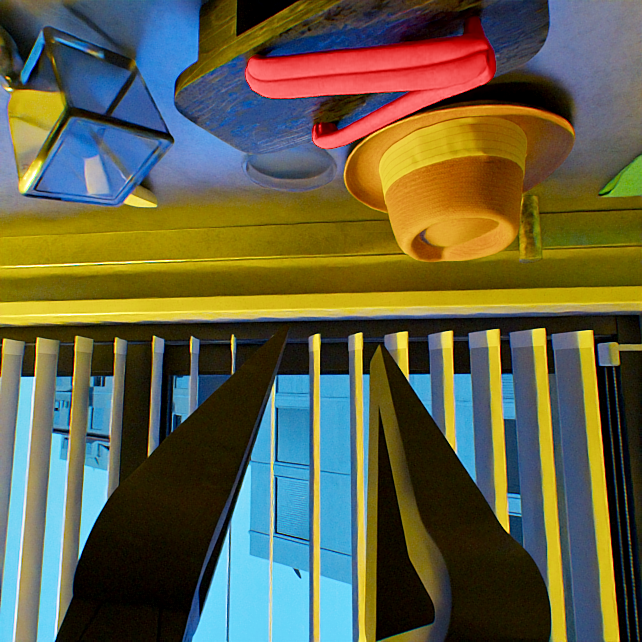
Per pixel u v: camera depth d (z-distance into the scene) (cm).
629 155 52.4
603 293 70.2
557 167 52.6
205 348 99.3
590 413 75.1
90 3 30.5
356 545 79.0
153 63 36.5
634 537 80.4
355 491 80.4
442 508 9.4
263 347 12.1
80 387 89.3
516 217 46.1
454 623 7.4
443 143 44.1
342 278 78.5
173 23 32.3
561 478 190.3
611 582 70.7
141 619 7.0
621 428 83.9
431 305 73.1
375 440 12.5
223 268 81.3
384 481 11.9
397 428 11.0
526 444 79.5
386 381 12.3
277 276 79.9
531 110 39.6
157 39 33.9
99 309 79.8
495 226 49.3
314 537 79.0
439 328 88.6
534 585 7.8
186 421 9.6
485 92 40.5
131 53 35.3
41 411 89.2
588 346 75.8
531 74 38.0
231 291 80.5
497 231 50.3
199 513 7.6
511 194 44.6
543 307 74.1
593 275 73.6
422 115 40.4
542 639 7.6
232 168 55.3
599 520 72.9
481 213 43.7
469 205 43.5
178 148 50.3
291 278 79.5
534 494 77.2
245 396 10.6
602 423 87.8
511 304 71.7
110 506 7.2
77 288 84.2
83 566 6.8
